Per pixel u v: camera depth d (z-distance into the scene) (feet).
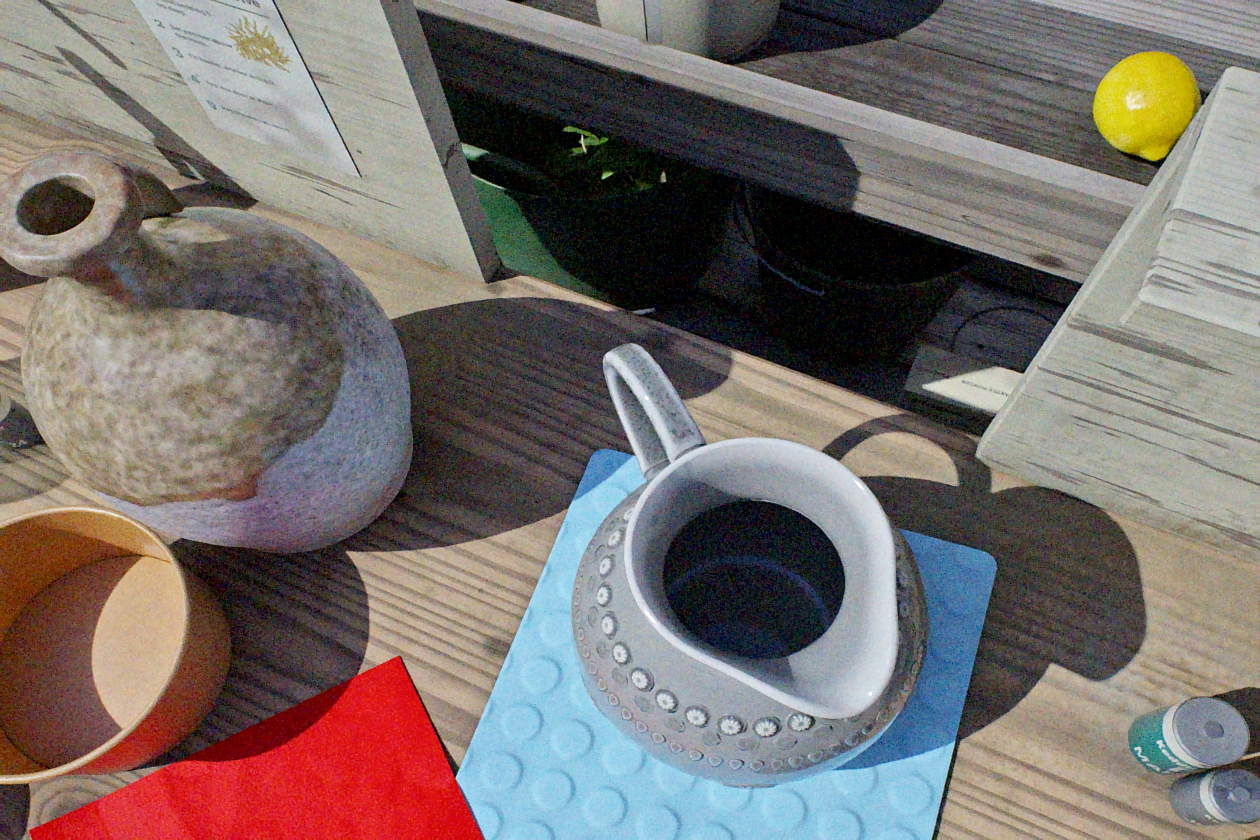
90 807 1.846
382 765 1.844
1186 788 1.676
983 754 1.787
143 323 1.452
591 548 1.616
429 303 2.254
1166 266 0.988
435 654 1.926
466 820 1.780
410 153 1.888
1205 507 1.788
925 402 3.479
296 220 2.375
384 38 1.599
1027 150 2.319
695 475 1.412
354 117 1.859
